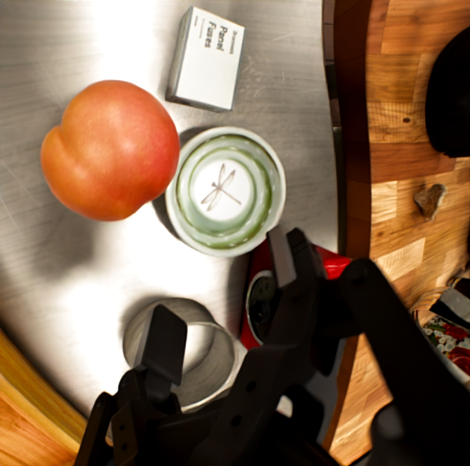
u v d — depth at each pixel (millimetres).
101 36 168
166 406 125
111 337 248
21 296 209
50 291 217
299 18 210
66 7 156
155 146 143
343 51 255
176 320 157
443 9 249
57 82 169
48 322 224
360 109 264
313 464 50
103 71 178
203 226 234
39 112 172
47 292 216
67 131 129
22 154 178
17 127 170
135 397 109
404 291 381
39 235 201
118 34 171
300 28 213
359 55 241
